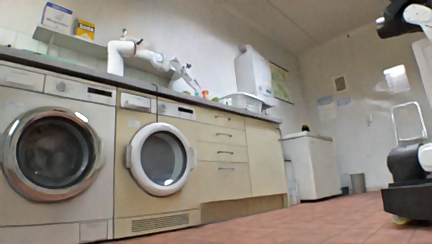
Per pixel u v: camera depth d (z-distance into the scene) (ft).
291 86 15.004
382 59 13.153
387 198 3.602
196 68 9.503
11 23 5.380
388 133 12.513
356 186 12.482
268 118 8.365
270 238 3.714
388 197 3.583
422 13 3.469
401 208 3.334
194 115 6.139
